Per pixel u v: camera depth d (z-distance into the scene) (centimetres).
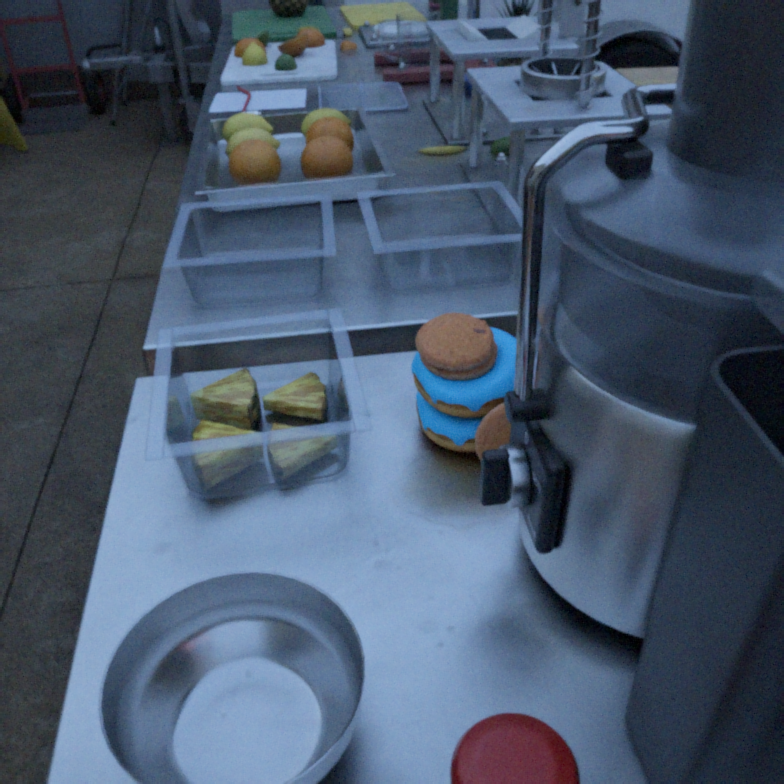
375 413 67.6
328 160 103.4
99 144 406.4
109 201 341.9
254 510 58.5
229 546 55.6
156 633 44.6
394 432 65.5
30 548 176.3
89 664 47.8
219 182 111.8
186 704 45.1
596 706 44.7
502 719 37.9
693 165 36.5
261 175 104.2
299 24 198.2
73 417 215.7
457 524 56.8
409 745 43.1
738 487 28.1
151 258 294.5
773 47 31.4
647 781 41.0
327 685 45.0
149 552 55.3
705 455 30.5
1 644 155.2
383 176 102.1
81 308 265.2
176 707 44.6
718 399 28.9
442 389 59.6
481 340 60.0
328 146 103.6
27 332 253.5
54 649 154.1
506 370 60.0
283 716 44.4
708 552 31.1
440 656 47.8
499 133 125.0
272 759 42.3
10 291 276.9
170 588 52.6
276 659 47.1
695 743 34.1
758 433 26.5
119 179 363.4
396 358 74.4
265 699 45.4
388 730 43.9
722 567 30.0
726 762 32.6
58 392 225.6
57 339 249.4
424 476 61.0
